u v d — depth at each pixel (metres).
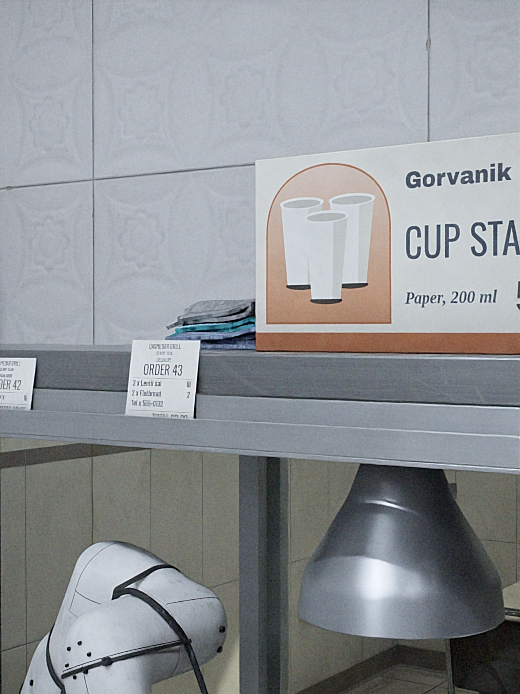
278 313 0.970
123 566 1.095
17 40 1.501
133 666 0.970
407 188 0.897
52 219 1.471
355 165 0.925
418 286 0.892
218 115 1.323
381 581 0.931
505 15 1.130
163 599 1.042
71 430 1.016
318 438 0.875
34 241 1.489
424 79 1.179
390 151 0.906
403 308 0.901
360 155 0.922
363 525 0.963
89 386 1.029
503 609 0.981
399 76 1.195
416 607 0.921
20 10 1.497
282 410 0.911
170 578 1.085
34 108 1.485
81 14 1.438
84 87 1.437
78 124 1.444
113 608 1.003
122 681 0.962
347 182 0.929
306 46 1.257
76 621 1.001
